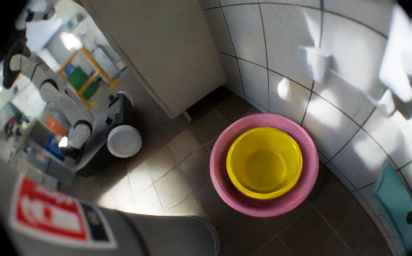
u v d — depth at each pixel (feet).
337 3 0.242
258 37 0.975
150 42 1.176
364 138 0.596
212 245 1.018
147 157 2.192
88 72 10.162
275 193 1.027
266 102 1.652
